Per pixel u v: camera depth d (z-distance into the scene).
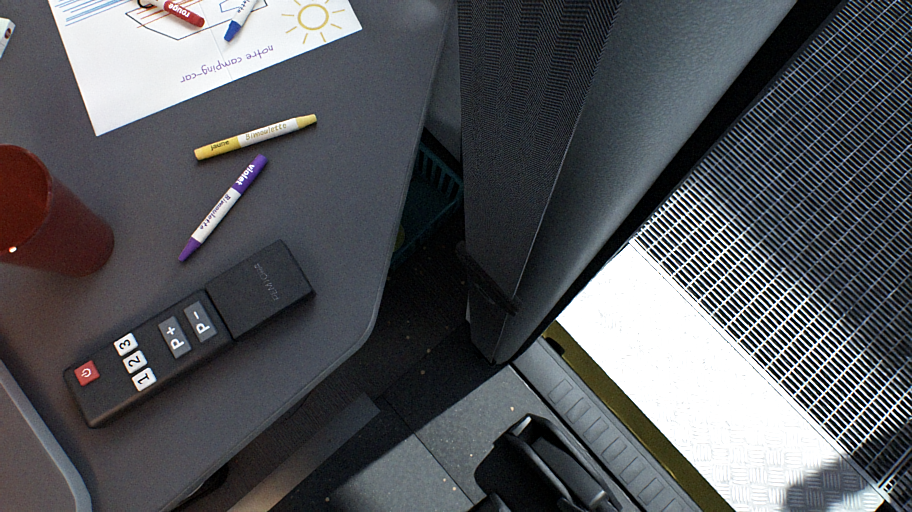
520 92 0.178
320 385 1.120
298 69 0.466
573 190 0.308
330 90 0.461
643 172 0.282
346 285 0.422
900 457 1.093
